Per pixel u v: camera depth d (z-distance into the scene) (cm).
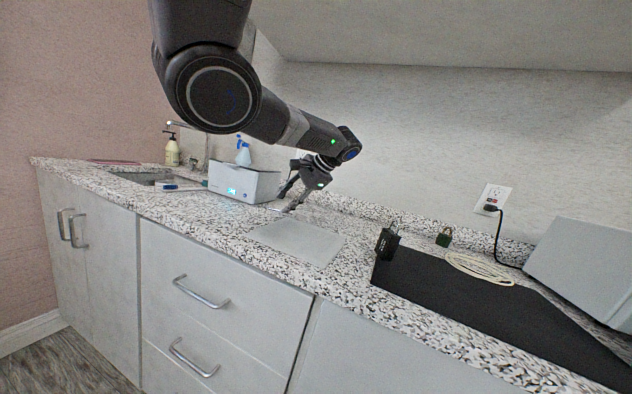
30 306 78.9
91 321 73.6
